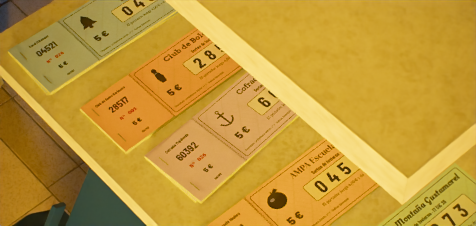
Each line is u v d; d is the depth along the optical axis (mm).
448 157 516
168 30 1023
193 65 992
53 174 2614
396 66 533
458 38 543
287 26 550
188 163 920
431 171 511
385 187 516
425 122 512
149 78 984
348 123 512
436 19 551
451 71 530
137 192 913
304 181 912
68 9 1042
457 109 516
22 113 2728
